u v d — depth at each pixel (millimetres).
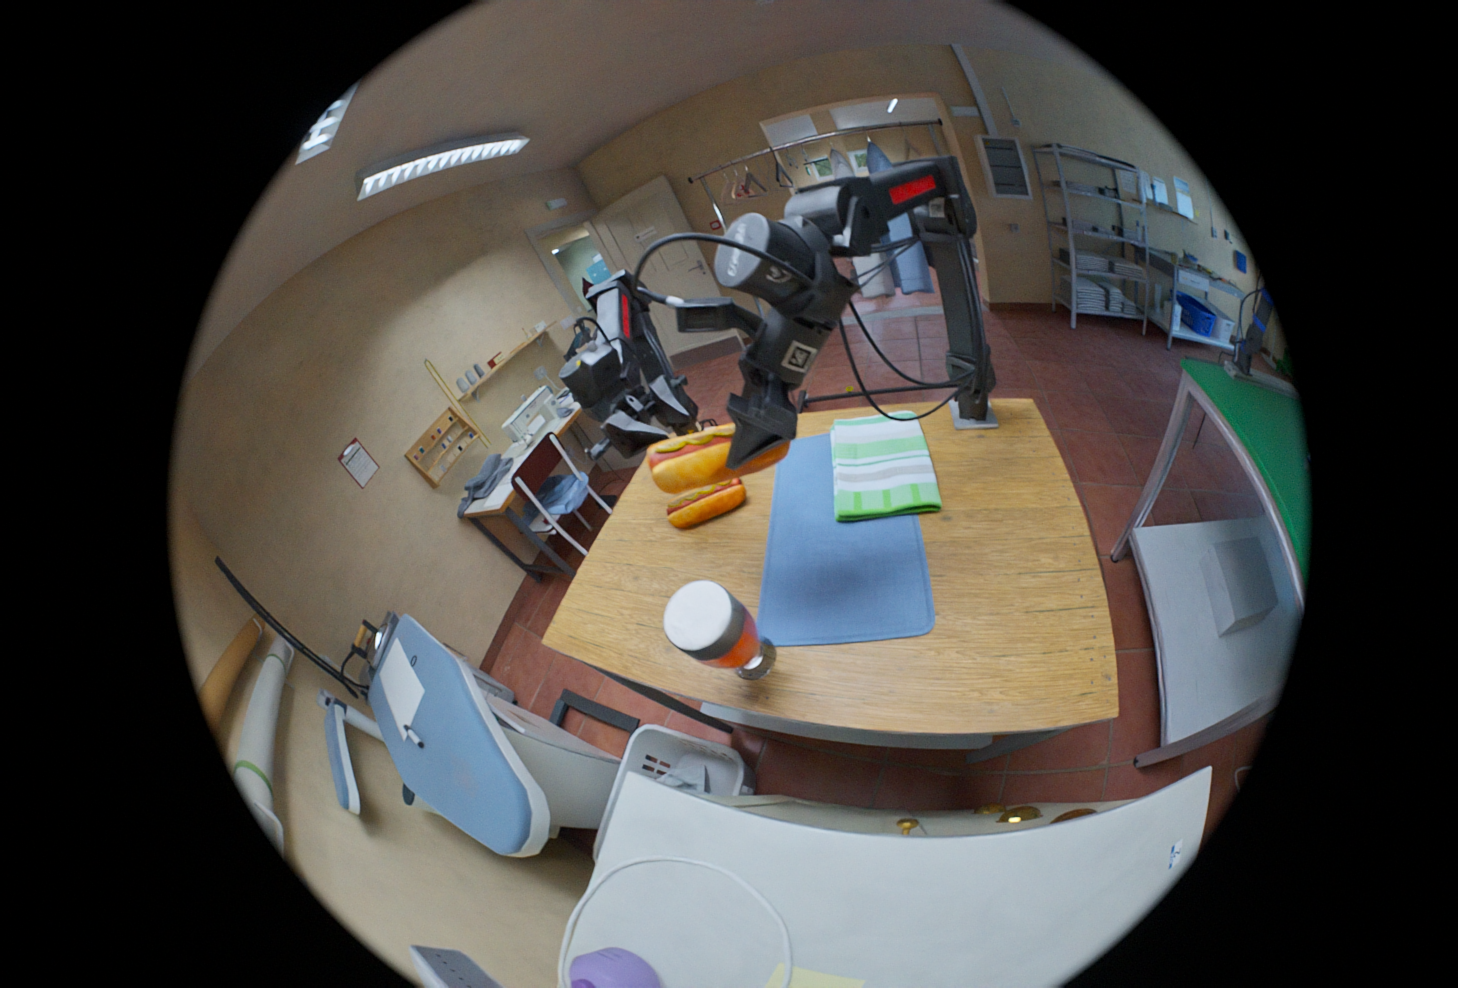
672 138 1982
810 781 953
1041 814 329
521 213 1874
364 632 803
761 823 301
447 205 1265
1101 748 541
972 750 804
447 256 1427
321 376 839
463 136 733
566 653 563
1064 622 296
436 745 460
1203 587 432
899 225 1003
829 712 363
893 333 2746
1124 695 594
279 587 623
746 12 485
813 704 376
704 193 2428
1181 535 586
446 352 1604
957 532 447
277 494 648
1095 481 1146
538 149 1465
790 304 246
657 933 207
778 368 292
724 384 3144
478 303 1754
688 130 1905
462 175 1134
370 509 1214
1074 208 1300
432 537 1584
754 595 513
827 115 2731
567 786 828
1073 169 994
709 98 1610
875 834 258
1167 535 633
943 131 3550
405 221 1024
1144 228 861
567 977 129
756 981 136
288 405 664
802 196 227
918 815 575
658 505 746
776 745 1085
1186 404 379
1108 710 199
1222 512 555
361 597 1112
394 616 989
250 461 459
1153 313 1330
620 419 414
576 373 435
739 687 425
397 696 610
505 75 441
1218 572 359
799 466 657
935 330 2559
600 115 1399
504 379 2045
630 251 2855
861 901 196
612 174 2315
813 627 441
